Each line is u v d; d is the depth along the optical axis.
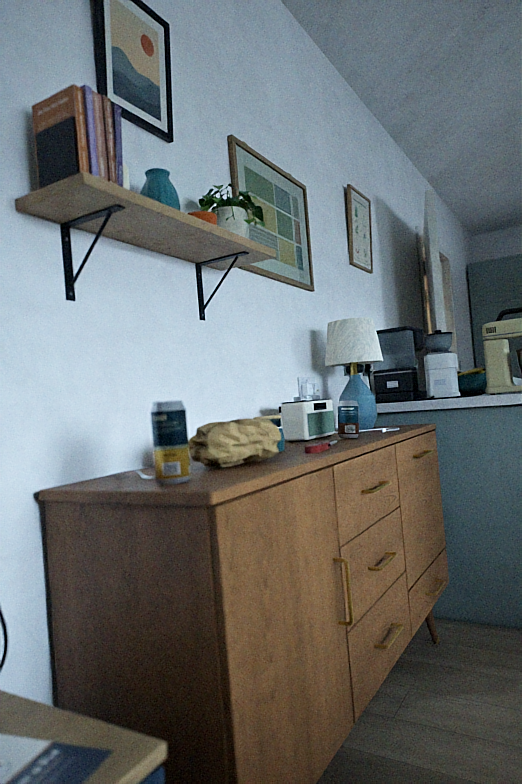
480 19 2.478
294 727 1.024
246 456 1.176
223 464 1.166
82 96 1.074
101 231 1.146
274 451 1.222
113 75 1.353
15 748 0.773
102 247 1.296
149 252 1.438
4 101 1.102
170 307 1.493
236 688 0.877
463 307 5.251
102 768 0.714
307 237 2.266
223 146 1.791
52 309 1.159
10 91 1.116
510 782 1.327
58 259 1.183
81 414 1.202
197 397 1.564
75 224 1.193
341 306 2.567
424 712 1.637
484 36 2.600
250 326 1.846
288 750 0.999
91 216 1.153
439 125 3.429
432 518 1.989
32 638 1.059
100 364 1.261
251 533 0.951
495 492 2.164
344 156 2.762
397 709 1.663
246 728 0.892
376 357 2.101
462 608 2.240
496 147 3.818
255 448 1.187
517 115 3.390
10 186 1.097
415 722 1.592
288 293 2.108
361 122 3.036
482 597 2.200
